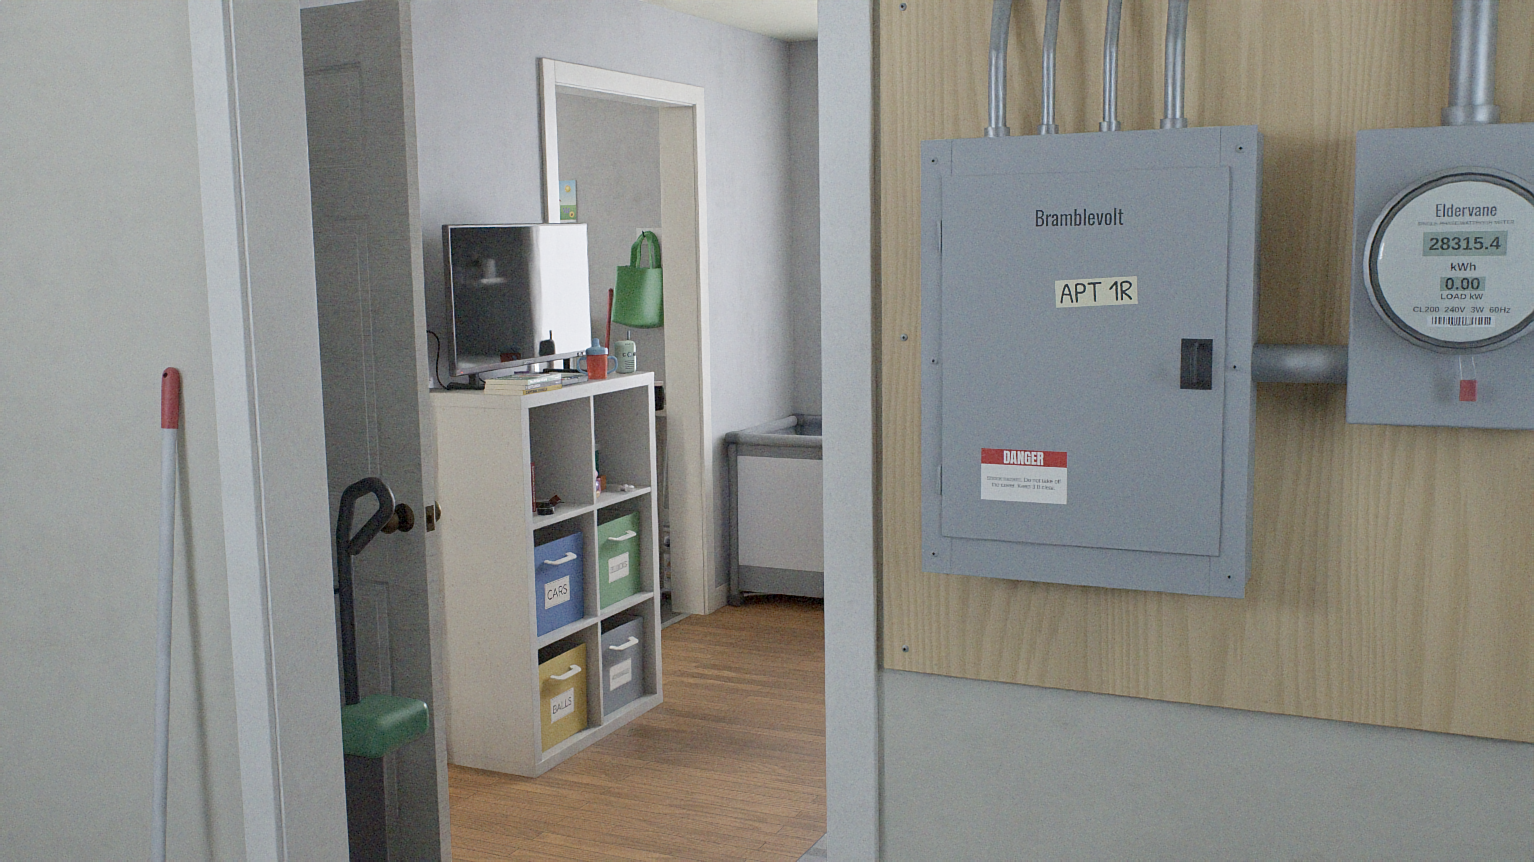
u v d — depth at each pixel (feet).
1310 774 5.601
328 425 10.715
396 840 10.903
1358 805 5.540
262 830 7.959
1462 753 5.359
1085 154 5.289
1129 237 5.247
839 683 6.349
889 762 6.354
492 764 14.148
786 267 21.877
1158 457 5.305
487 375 15.204
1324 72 5.204
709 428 19.707
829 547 6.285
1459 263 4.712
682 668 17.437
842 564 6.269
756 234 20.893
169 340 7.850
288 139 7.759
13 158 8.176
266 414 7.699
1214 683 5.653
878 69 5.967
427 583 10.412
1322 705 5.491
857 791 6.380
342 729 9.244
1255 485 5.491
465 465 13.819
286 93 7.731
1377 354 5.009
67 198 8.037
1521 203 4.615
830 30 5.978
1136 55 5.471
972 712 6.159
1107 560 5.449
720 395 20.079
